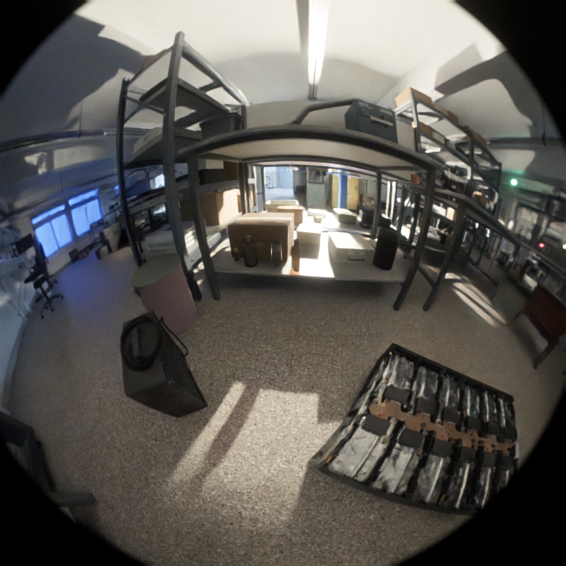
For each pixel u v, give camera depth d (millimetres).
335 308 832
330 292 952
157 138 470
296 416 367
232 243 920
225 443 260
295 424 337
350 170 1486
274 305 891
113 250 2002
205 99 532
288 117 895
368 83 958
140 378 218
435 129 583
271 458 217
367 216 1442
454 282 785
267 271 818
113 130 855
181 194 665
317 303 881
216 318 811
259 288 1027
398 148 318
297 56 722
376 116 462
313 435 286
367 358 528
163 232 938
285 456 222
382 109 411
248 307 884
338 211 1546
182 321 695
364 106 447
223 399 428
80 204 2260
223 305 899
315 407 389
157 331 334
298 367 558
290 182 9483
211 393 445
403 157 348
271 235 838
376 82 830
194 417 333
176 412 295
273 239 847
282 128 402
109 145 1452
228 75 1165
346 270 789
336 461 134
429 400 165
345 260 843
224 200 1308
